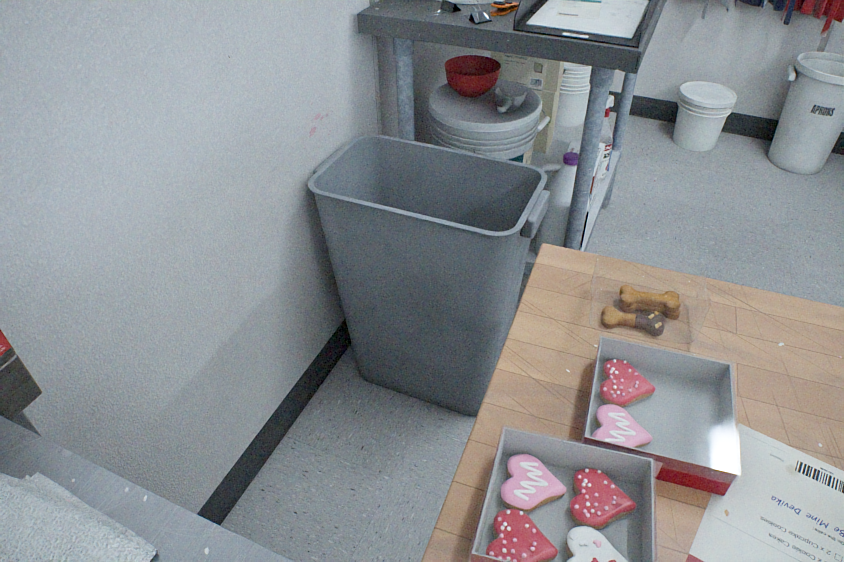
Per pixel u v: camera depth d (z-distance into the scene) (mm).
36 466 431
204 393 1172
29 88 689
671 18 2570
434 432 1525
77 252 815
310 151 1305
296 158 1262
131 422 999
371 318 1444
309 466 1453
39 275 768
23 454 439
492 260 1160
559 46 1163
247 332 1259
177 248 999
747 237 2142
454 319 1320
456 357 1409
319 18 1203
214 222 1070
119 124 824
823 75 2200
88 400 899
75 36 726
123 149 842
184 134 946
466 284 1231
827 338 502
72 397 868
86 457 922
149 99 862
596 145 1326
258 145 1130
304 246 1387
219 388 1215
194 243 1035
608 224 2207
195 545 387
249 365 1299
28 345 777
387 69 1541
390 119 1636
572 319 524
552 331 513
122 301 915
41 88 703
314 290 1487
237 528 1331
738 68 2581
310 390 1603
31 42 676
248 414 1346
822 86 2228
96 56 761
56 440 859
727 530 376
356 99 1433
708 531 375
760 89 2596
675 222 2215
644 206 2296
